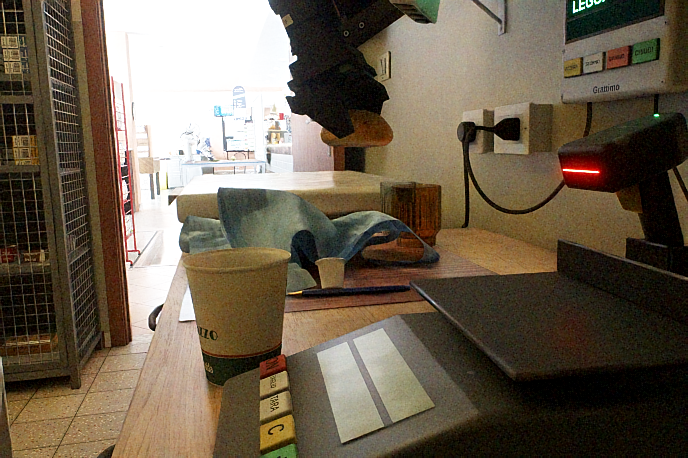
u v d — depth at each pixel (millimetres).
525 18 944
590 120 757
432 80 1362
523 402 244
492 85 1069
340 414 271
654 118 490
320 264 667
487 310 310
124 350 2689
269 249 460
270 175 1640
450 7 1236
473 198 1177
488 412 237
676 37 592
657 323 281
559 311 305
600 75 702
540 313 302
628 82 655
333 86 534
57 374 2240
